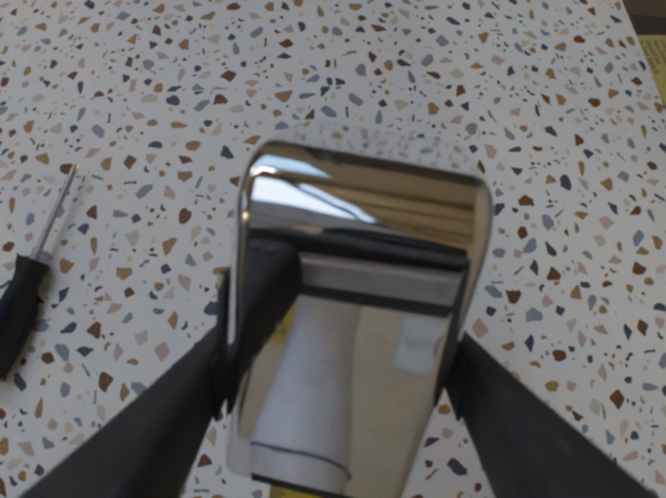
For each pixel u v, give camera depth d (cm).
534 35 49.4
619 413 36.7
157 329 37.8
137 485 6.3
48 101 44.6
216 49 47.1
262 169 7.9
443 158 9.1
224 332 9.9
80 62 46.2
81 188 41.6
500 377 9.1
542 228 41.9
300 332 8.6
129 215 40.9
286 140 8.5
